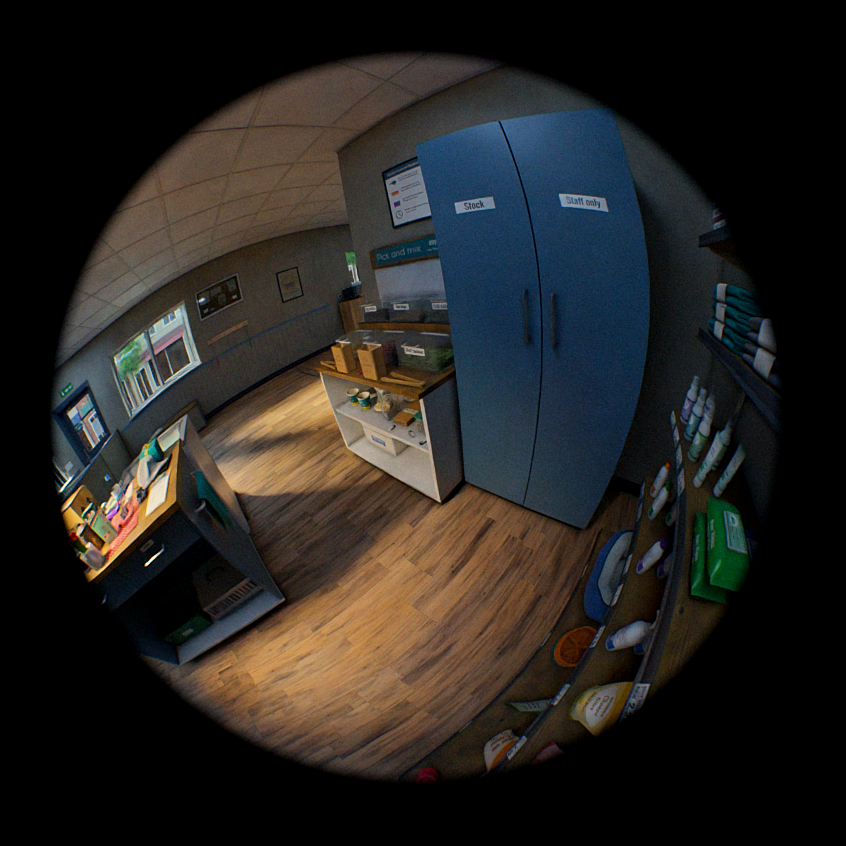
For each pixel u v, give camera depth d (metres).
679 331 0.595
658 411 0.862
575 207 0.430
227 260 2.782
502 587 0.982
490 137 0.390
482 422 1.198
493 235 0.686
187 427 1.168
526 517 1.298
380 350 1.185
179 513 0.525
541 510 1.198
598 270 0.517
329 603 1.009
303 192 1.841
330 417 2.628
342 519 1.508
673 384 0.734
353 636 0.842
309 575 1.162
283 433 2.525
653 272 0.567
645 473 1.039
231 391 3.689
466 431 1.304
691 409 0.393
